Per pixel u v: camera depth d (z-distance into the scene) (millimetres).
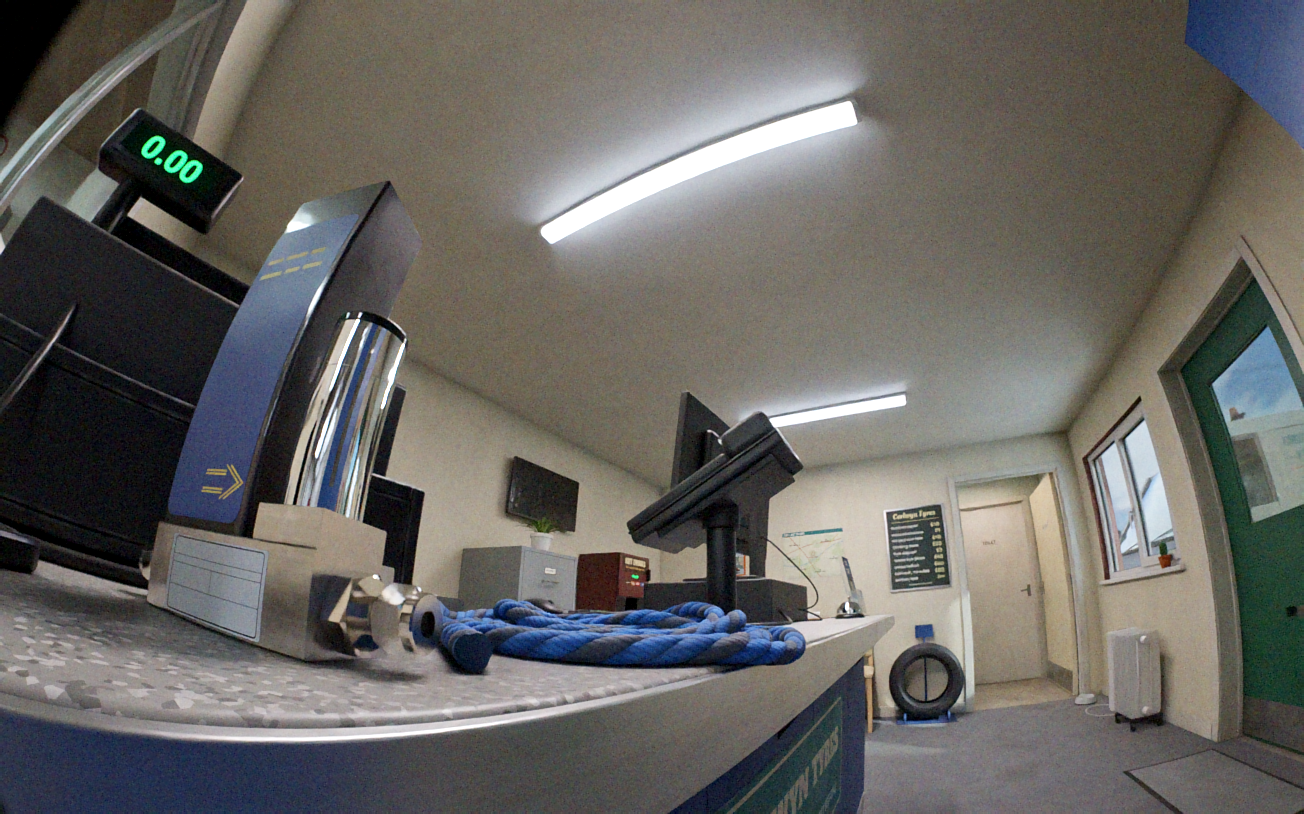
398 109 904
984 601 4288
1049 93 830
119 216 87
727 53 903
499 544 2832
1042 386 2613
